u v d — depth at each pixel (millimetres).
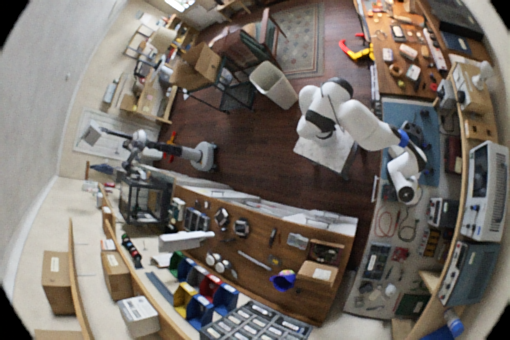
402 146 471
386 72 849
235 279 1052
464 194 335
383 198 780
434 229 598
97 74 2296
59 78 864
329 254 761
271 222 983
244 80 2547
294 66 2098
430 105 678
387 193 771
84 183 1899
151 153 3362
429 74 669
